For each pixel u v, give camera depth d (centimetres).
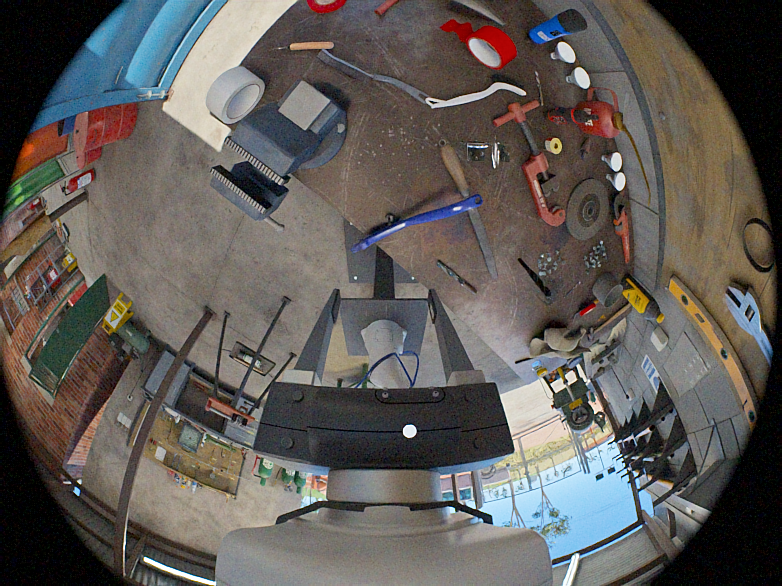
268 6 39.5
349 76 27.6
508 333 69.3
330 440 7.6
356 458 7.6
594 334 73.8
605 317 67.0
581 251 48.8
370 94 30.1
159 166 92.5
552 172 36.9
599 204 38.7
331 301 18.9
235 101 26.4
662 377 45.2
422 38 22.2
